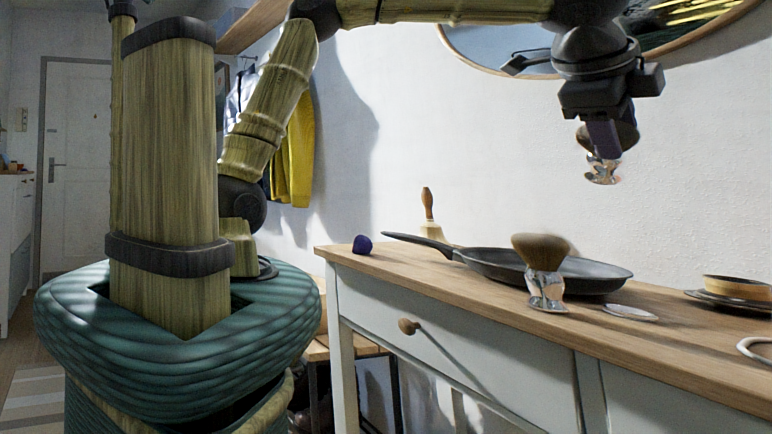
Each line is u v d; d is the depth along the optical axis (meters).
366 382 1.156
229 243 0.407
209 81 0.432
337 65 1.319
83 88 2.954
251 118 0.551
